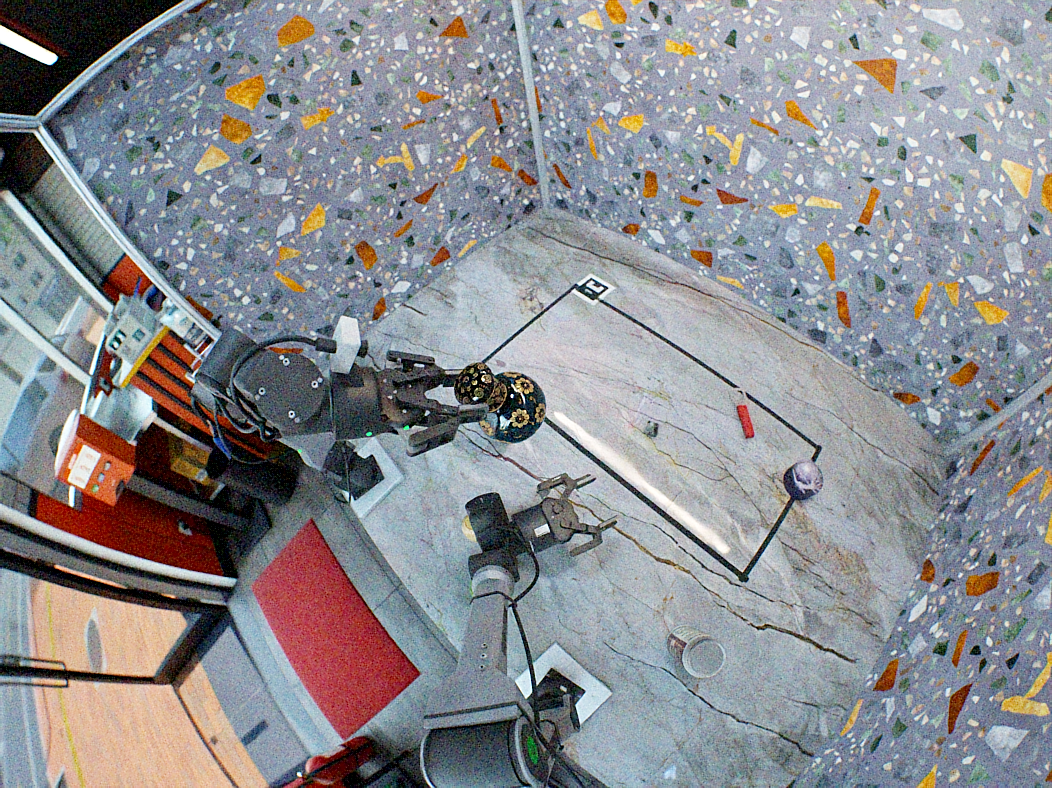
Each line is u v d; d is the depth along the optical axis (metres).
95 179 0.201
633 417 0.770
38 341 0.559
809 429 0.701
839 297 0.667
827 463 0.657
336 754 0.813
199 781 0.655
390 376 0.358
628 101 0.688
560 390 0.823
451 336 0.945
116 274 1.449
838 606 0.510
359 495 0.723
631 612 0.579
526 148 0.987
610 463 0.726
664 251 1.007
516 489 0.720
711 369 0.807
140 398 1.046
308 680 1.148
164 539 1.059
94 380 1.016
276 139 0.483
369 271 0.880
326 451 0.607
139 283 1.467
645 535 0.646
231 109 0.364
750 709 0.450
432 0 0.465
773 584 0.561
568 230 1.128
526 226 1.167
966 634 0.249
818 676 0.450
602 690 0.500
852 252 0.569
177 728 0.841
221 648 1.199
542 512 0.538
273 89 0.402
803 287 0.732
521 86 0.808
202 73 0.261
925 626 0.363
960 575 0.349
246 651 1.205
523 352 0.889
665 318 0.896
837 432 0.687
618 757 0.442
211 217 0.473
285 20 0.303
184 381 1.085
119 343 0.729
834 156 0.458
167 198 0.367
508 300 0.987
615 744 0.456
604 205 1.036
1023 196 0.171
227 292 0.596
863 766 0.240
